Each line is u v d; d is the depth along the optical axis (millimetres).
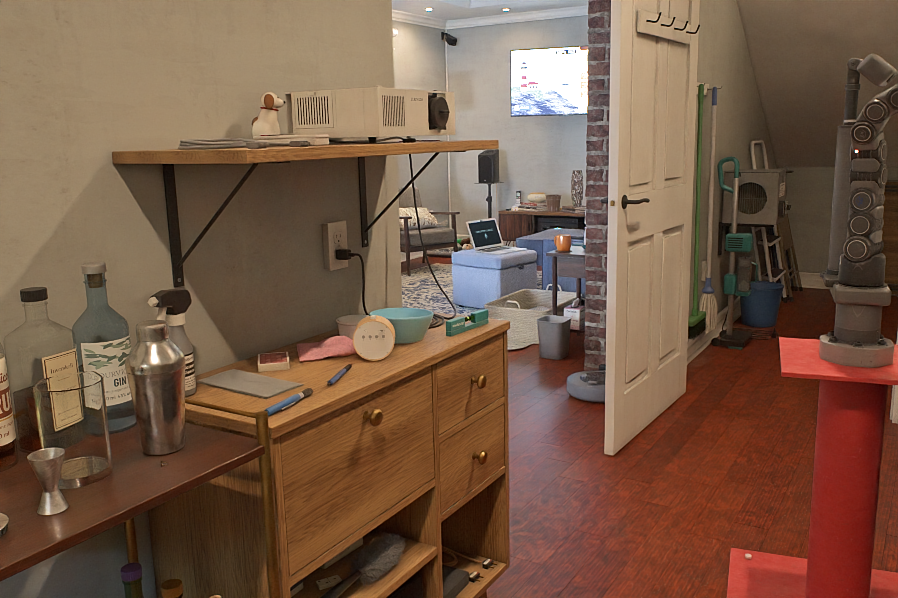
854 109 1959
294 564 1420
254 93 1713
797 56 5166
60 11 1330
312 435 1433
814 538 2065
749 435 3386
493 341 1994
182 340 1482
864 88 5283
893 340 4813
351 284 2051
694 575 2337
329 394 1494
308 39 1841
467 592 2030
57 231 1358
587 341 4171
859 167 1878
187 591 1540
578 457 3201
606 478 3002
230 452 1229
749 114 5410
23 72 1286
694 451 3232
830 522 2015
